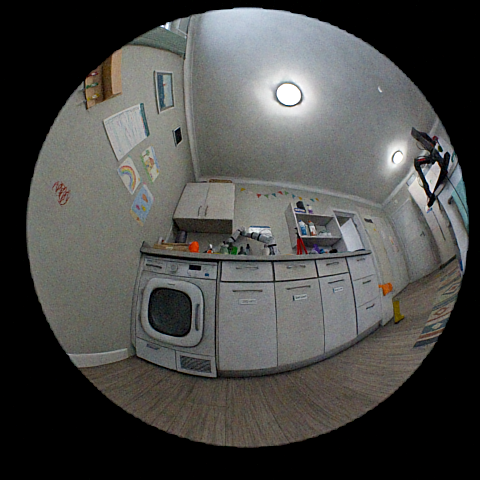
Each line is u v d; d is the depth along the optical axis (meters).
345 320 0.673
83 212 0.288
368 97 0.658
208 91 0.995
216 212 1.479
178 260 0.854
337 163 1.880
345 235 2.537
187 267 0.837
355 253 0.989
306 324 0.677
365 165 1.768
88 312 0.212
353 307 0.729
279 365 0.510
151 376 0.260
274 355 0.555
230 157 1.920
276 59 0.601
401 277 1.479
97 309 0.286
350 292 0.803
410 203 1.585
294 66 0.655
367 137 1.271
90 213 0.338
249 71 0.785
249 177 2.281
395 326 0.415
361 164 1.776
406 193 1.690
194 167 1.973
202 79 0.828
